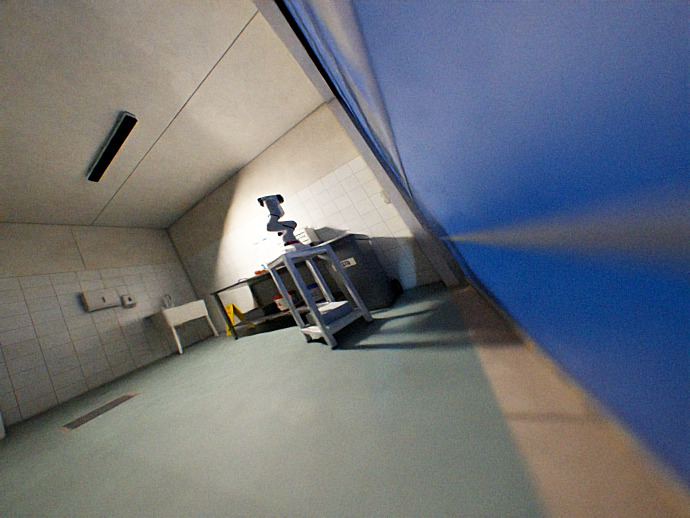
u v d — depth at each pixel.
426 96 0.225
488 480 0.340
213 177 2.821
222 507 0.444
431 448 0.422
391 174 1.679
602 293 0.164
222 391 1.050
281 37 1.245
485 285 0.814
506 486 0.325
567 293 0.219
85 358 2.306
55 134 1.636
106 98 1.510
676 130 0.066
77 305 2.466
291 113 2.190
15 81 1.267
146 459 0.699
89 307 2.458
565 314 0.258
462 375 0.600
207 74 1.571
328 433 0.550
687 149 0.066
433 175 0.432
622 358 0.196
